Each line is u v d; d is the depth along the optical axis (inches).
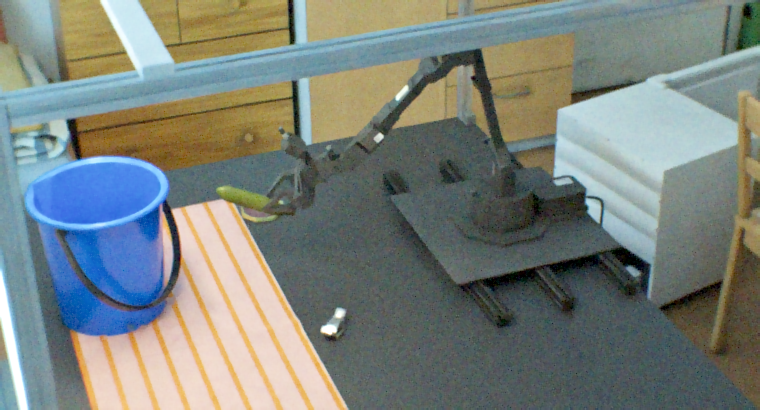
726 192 151.67
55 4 166.05
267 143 179.34
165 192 97.38
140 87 54.18
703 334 150.77
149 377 94.89
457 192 114.96
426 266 107.25
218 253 109.44
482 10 175.27
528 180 116.64
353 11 168.77
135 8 59.43
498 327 99.65
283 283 105.40
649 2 61.54
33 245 111.09
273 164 123.04
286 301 103.10
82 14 161.80
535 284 104.69
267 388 93.55
